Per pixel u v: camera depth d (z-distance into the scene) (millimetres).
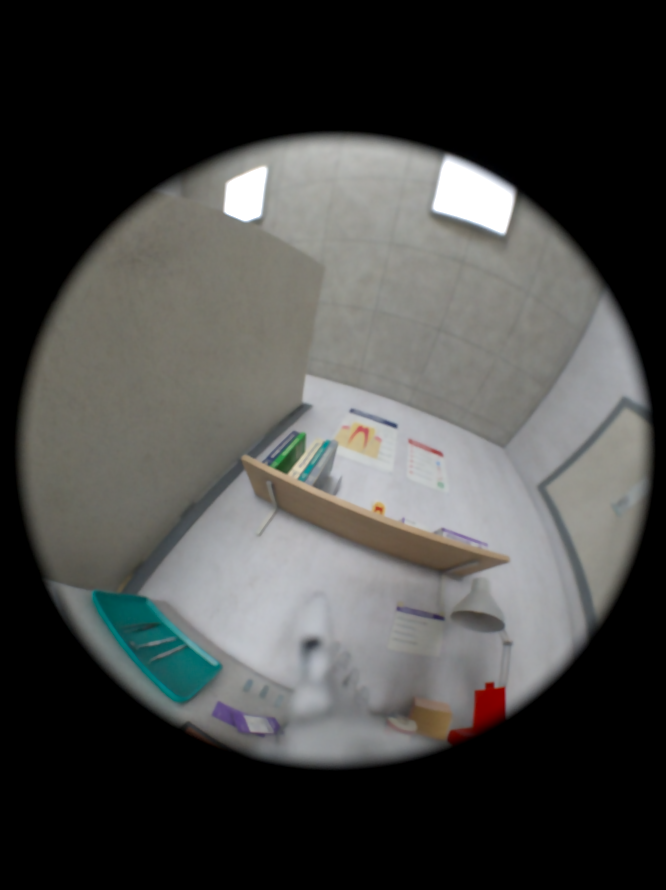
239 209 684
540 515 757
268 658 270
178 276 190
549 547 573
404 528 412
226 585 396
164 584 327
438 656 288
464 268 701
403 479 866
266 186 522
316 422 1128
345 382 1741
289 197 615
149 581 312
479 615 229
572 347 572
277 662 267
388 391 1625
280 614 372
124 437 245
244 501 632
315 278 598
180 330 273
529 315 665
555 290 428
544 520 708
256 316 466
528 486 960
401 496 780
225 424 594
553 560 504
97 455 187
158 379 281
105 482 214
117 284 99
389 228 690
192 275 214
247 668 231
